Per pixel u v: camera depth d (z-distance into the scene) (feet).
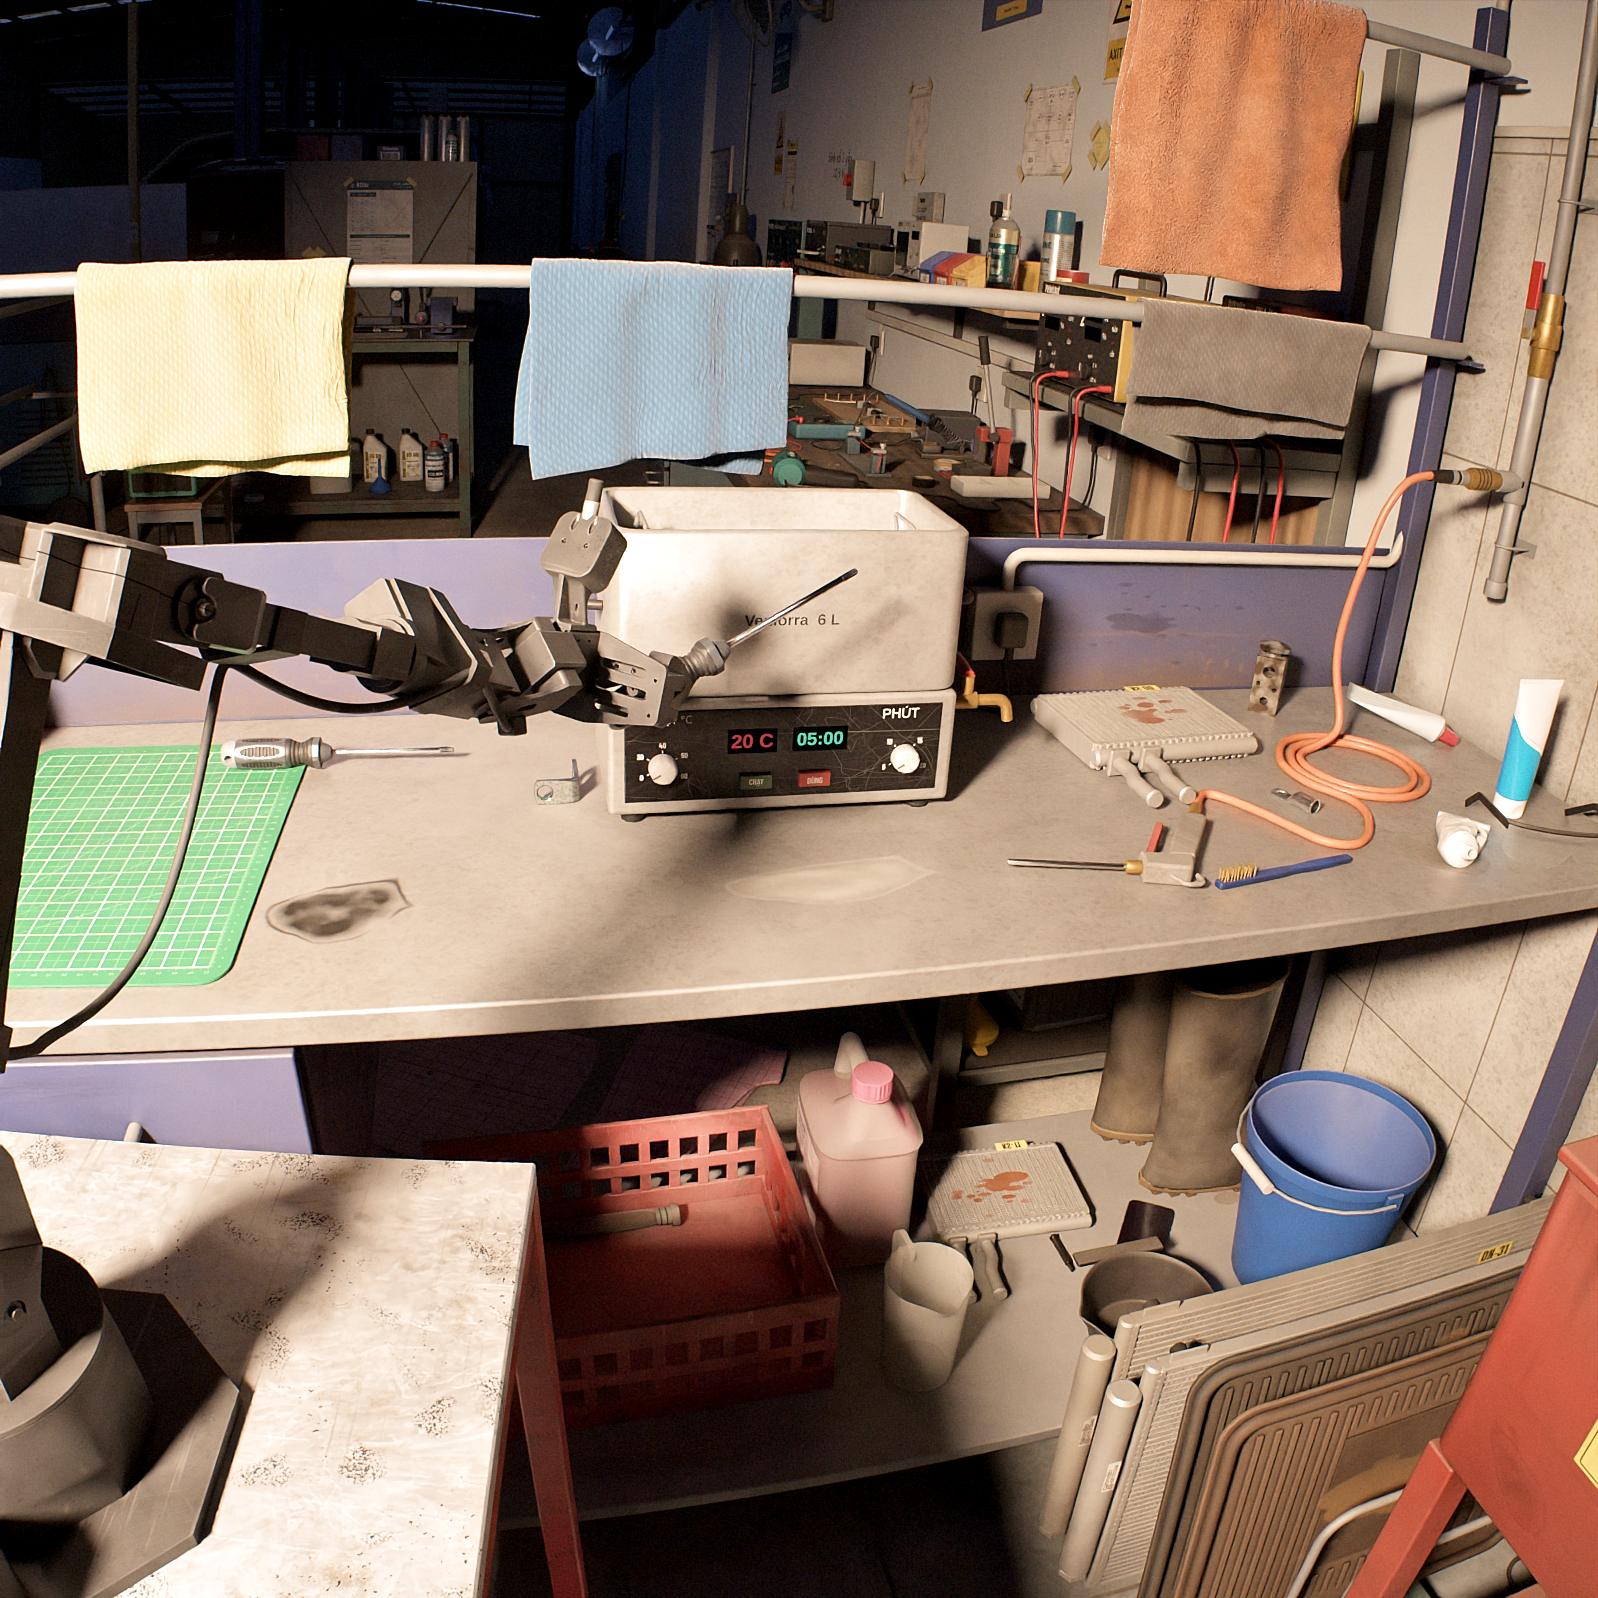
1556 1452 2.478
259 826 3.563
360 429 18.225
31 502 15.785
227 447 3.655
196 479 11.160
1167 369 4.491
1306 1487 3.665
